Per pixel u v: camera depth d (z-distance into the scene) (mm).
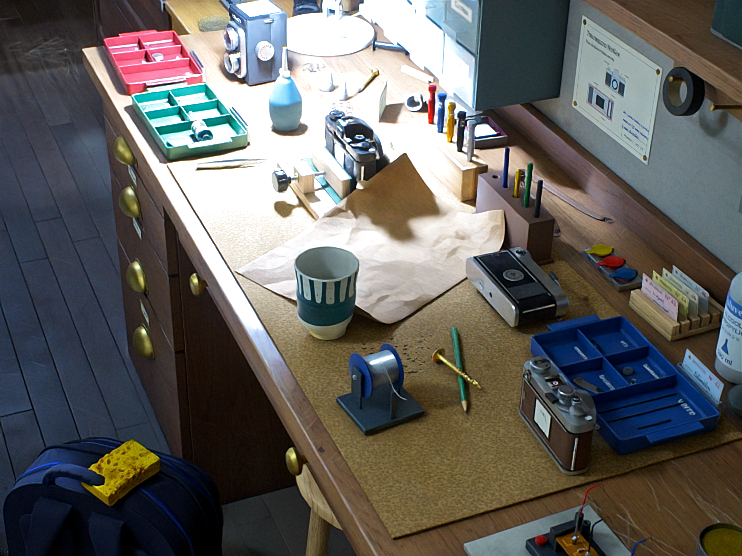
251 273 1718
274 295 1677
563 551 1271
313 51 2354
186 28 2517
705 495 1374
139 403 2728
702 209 1709
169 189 1920
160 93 2165
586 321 1599
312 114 2151
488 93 1945
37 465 1977
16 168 3609
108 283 3120
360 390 1449
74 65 4223
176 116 2123
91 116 3902
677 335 1614
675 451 1429
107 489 1863
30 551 1940
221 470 2421
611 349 1584
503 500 1355
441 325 1627
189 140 2047
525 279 1644
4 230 3321
